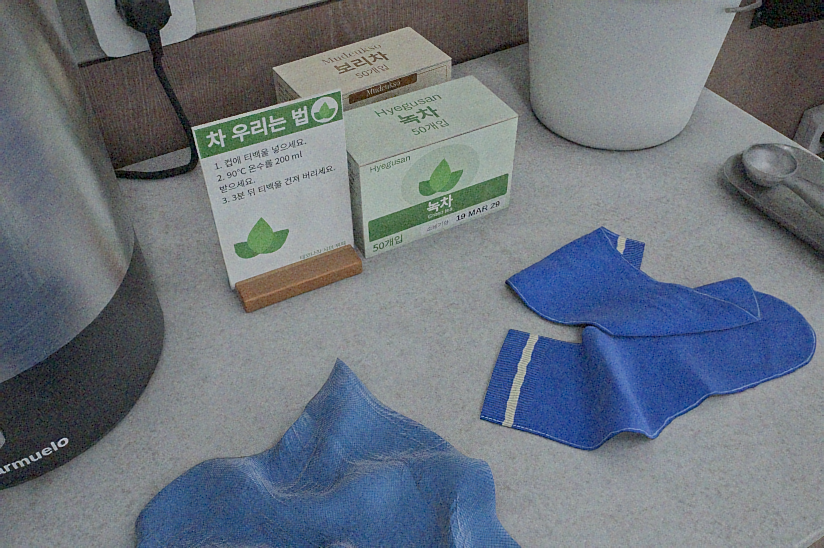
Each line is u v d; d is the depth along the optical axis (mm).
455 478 468
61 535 470
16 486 494
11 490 492
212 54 728
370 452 506
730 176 696
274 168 553
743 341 572
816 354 566
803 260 637
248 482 468
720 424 523
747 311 575
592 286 610
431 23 834
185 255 648
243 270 600
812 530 468
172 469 502
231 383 551
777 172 708
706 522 472
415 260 641
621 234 662
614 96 694
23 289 412
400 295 612
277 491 479
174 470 501
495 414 528
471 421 526
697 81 704
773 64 1219
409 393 544
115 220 478
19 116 375
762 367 555
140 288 520
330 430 503
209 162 524
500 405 532
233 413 533
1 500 487
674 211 683
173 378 555
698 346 569
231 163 533
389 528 467
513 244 654
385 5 791
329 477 489
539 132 773
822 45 1258
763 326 583
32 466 484
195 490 482
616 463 502
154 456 509
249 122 519
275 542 461
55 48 400
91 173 443
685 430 520
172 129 754
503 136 630
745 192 670
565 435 515
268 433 521
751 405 534
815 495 485
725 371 552
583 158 741
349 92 650
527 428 520
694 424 523
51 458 489
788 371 552
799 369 556
